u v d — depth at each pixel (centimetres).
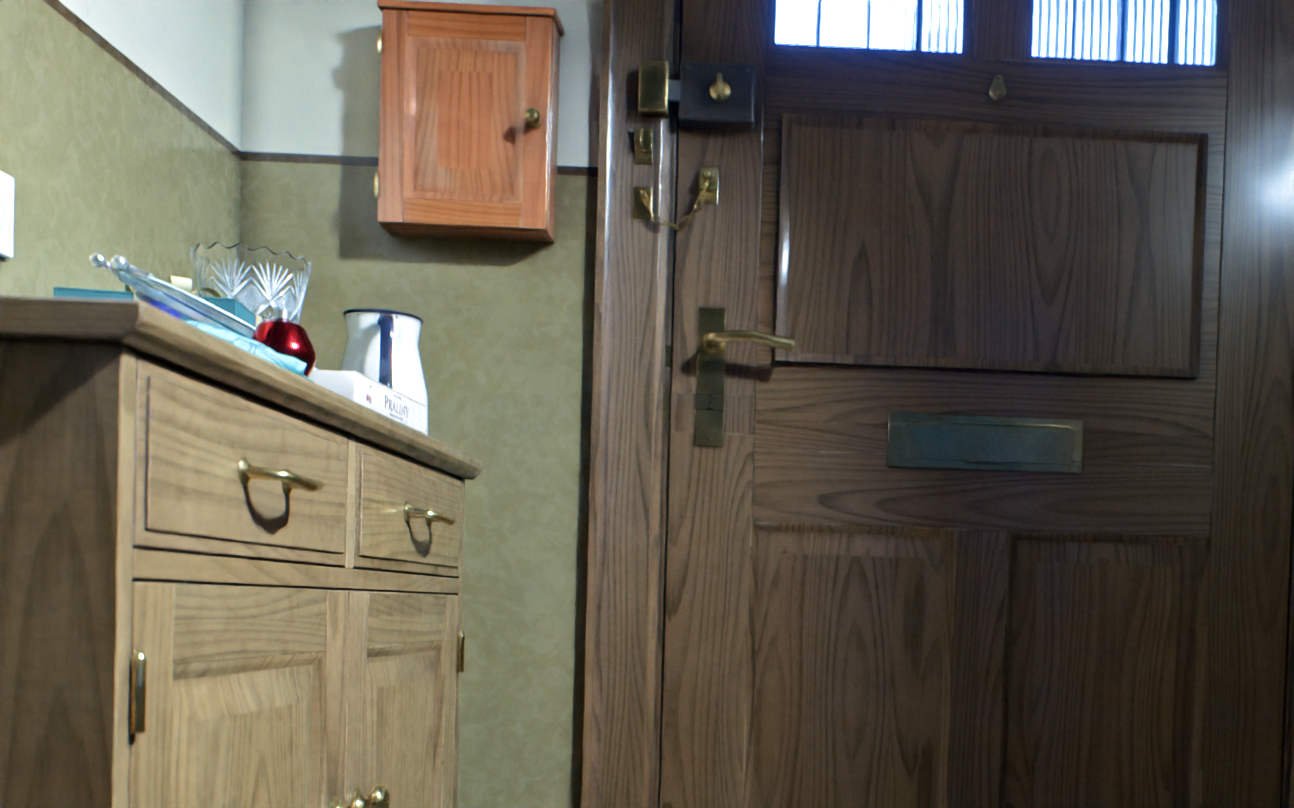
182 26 175.7
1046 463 200.3
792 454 199.5
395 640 151.0
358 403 130.2
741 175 198.0
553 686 198.9
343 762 134.6
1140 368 200.8
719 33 197.3
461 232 193.0
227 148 190.4
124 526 89.4
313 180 195.5
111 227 159.3
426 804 166.7
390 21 188.5
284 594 117.8
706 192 197.6
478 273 196.8
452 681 176.6
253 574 110.8
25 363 88.2
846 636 200.8
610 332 196.0
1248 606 202.9
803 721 200.8
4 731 88.8
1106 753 202.9
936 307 199.5
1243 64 200.6
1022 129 198.7
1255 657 203.2
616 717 197.6
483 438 197.5
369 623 141.6
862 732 201.3
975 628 201.4
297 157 195.3
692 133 197.5
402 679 155.1
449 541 171.8
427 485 160.8
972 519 200.9
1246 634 203.0
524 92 189.6
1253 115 200.9
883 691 201.2
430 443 155.4
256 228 195.3
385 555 145.2
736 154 197.9
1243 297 201.6
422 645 162.6
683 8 197.0
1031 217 199.7
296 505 119.1
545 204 190.1
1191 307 201.1
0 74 136.6
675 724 199.8
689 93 194.0
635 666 197.5
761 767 201.2
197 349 95.5
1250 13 200.5
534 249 197.0
